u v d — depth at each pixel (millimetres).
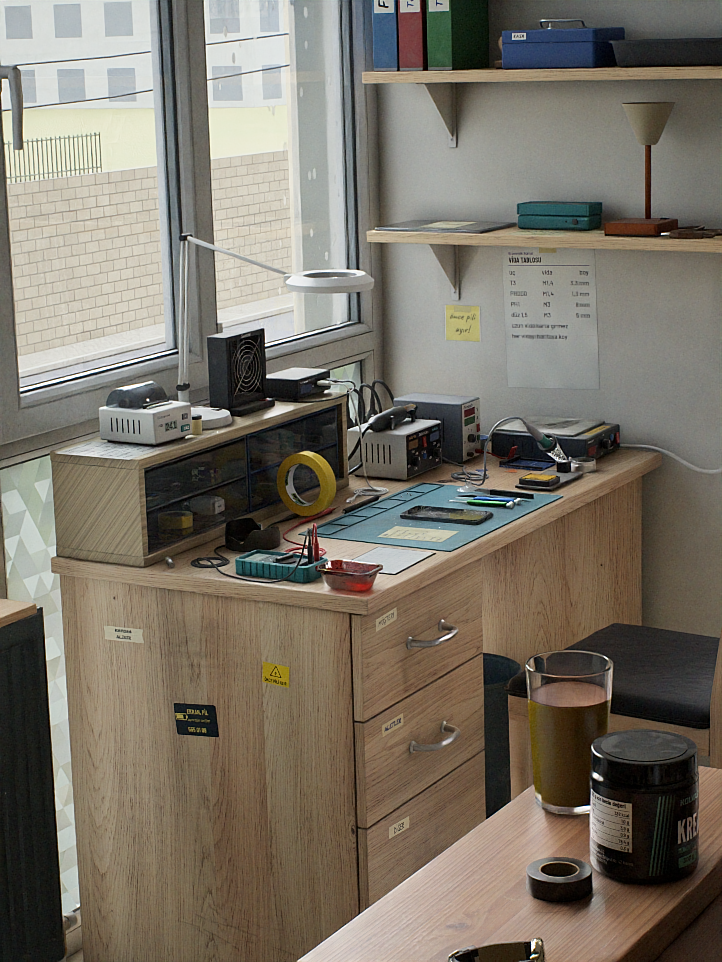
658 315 4199
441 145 4368
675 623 4318
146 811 3540
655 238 3970
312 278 3429
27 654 3269
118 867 3597
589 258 4249
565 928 1817
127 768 3542
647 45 3909
